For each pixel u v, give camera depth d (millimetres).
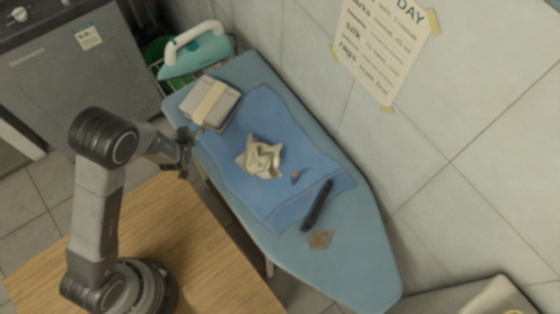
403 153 986
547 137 607
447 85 724
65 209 2012
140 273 942
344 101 1093
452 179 874
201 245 1189
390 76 851
